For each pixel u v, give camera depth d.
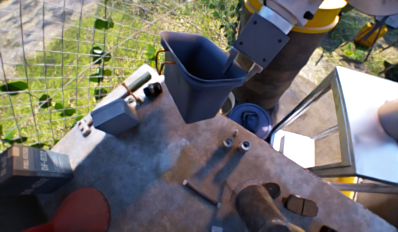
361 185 0.541
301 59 0.799
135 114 0.412
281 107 1.403
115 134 0.398
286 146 0.974
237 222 0.292
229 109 1.184
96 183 0.338
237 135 0.393
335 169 0.387
